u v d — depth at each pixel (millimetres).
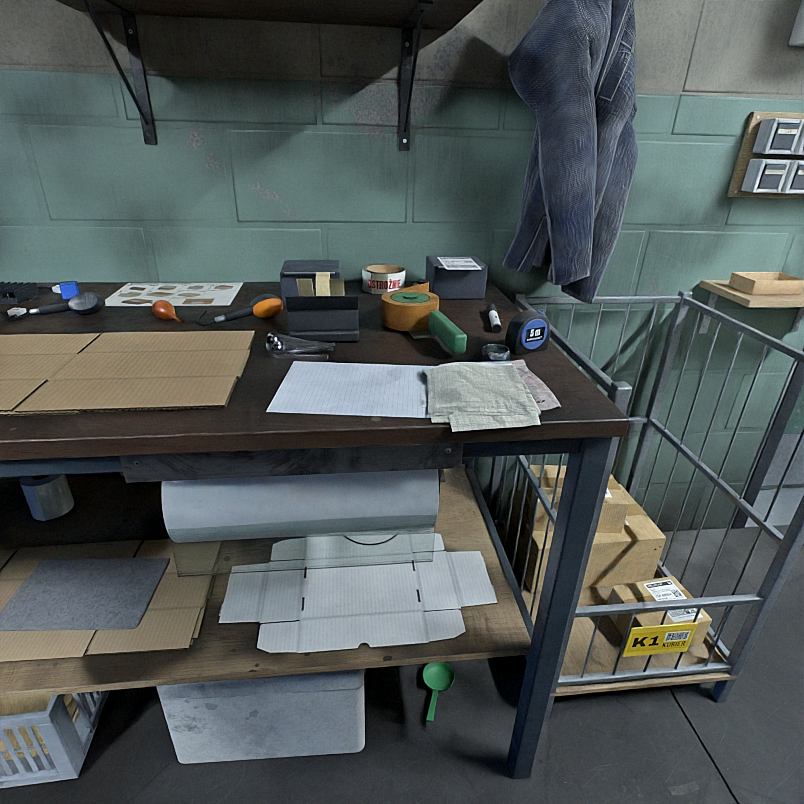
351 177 1175
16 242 1160
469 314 1065
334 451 683
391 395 729
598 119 1040
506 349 844
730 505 1774
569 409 705
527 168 1181
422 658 946
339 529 800
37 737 1122
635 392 1524
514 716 1215
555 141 1049
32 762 1039
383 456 695
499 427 658
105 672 904
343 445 655
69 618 987
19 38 999
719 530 1814
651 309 1408
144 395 695
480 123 1154
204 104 1080
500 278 1320
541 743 1163
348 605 1041
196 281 1241
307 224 1212
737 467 1700
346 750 1125
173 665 919
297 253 1238
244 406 690
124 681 890
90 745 1135
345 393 731
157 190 1144
